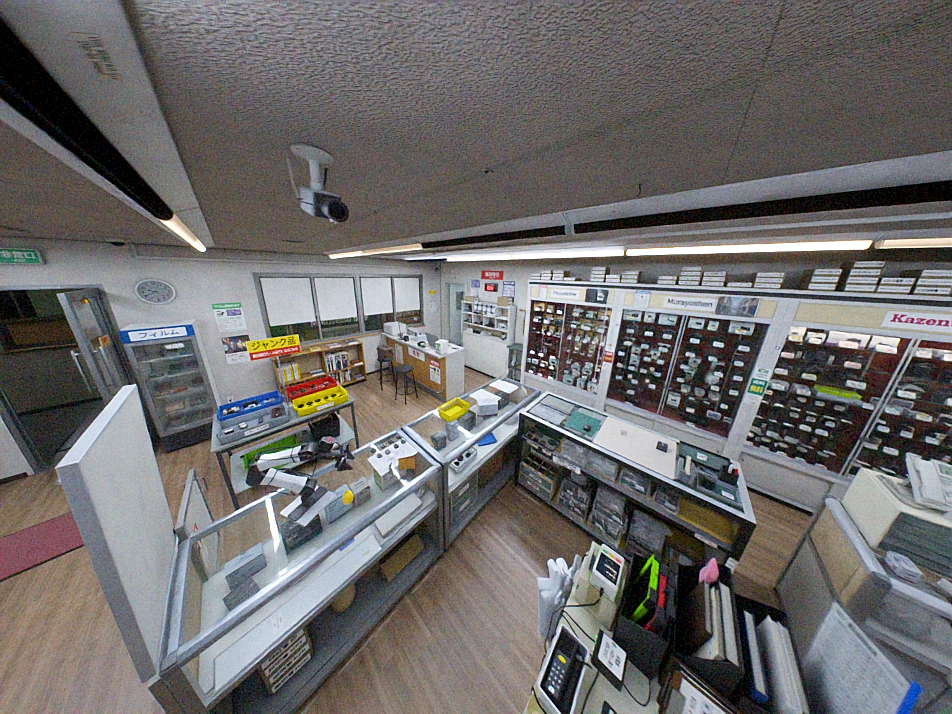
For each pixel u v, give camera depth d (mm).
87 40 252
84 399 3699
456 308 6661
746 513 1297
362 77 335
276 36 275
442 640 1398
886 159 509
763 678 592
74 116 321
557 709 647
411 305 5597
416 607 1539
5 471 2260
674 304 2598
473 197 863
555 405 2377
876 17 235
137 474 831
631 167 596
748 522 1260
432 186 761
